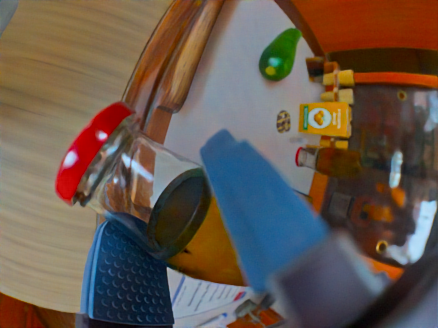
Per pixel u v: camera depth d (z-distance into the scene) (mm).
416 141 205
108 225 56
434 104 140
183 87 125
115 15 90
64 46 72
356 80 318
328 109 246
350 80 271
